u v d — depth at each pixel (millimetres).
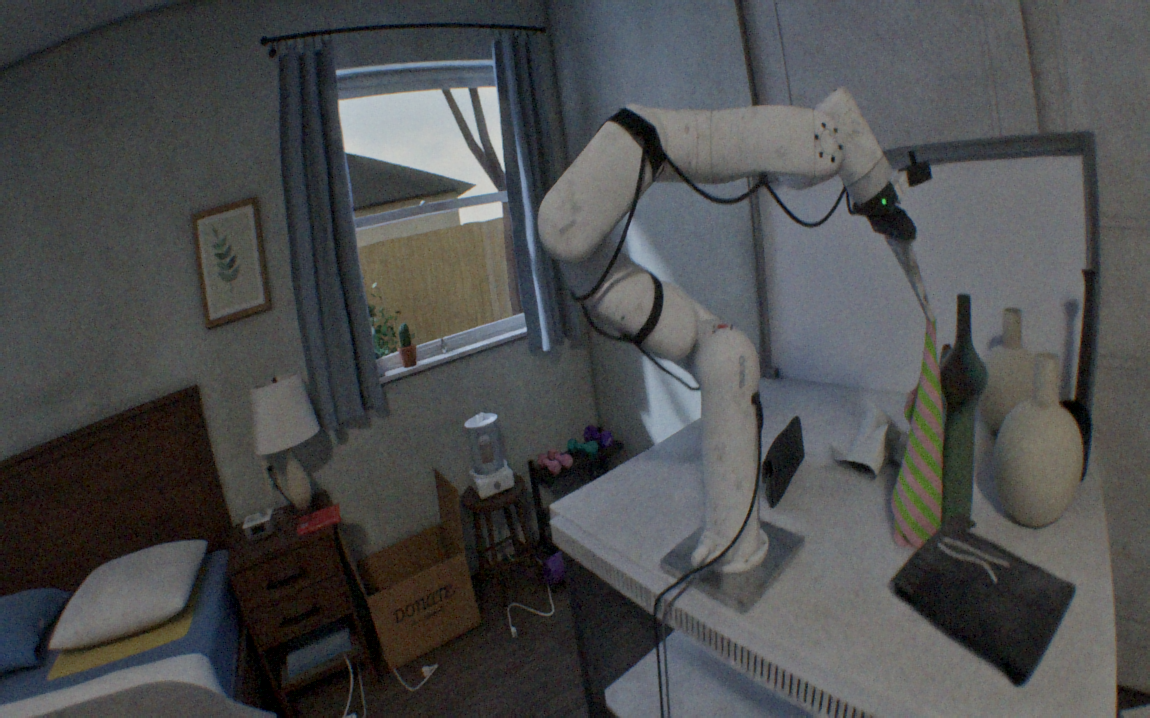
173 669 809
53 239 1043
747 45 1468
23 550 921
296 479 1585
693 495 984
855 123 547
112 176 1195
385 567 1972
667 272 2009
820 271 1333
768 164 538
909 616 510
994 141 784
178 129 1355
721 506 702
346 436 1882
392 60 1877
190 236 1436
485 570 2295
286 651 1584
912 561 549
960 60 884
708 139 572
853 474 882
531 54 2166
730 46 1488
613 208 554
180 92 1338
